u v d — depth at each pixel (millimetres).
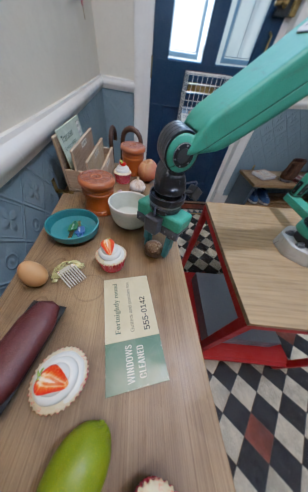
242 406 871
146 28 1128
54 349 266
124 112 1415
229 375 946
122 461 204
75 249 404
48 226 411
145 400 237
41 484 160
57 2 625
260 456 778
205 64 1291
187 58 1277
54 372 190
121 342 279
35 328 250
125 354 269
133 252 416
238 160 1731
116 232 459
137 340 283
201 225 837
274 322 407
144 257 409
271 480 744
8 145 342
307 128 1591
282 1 1115
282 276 505
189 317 320
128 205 493
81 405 229
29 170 426
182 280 375
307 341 1122
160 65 1281
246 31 1220
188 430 224
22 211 399
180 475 202
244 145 1630
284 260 552
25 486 191
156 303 332
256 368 984
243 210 737
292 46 192
